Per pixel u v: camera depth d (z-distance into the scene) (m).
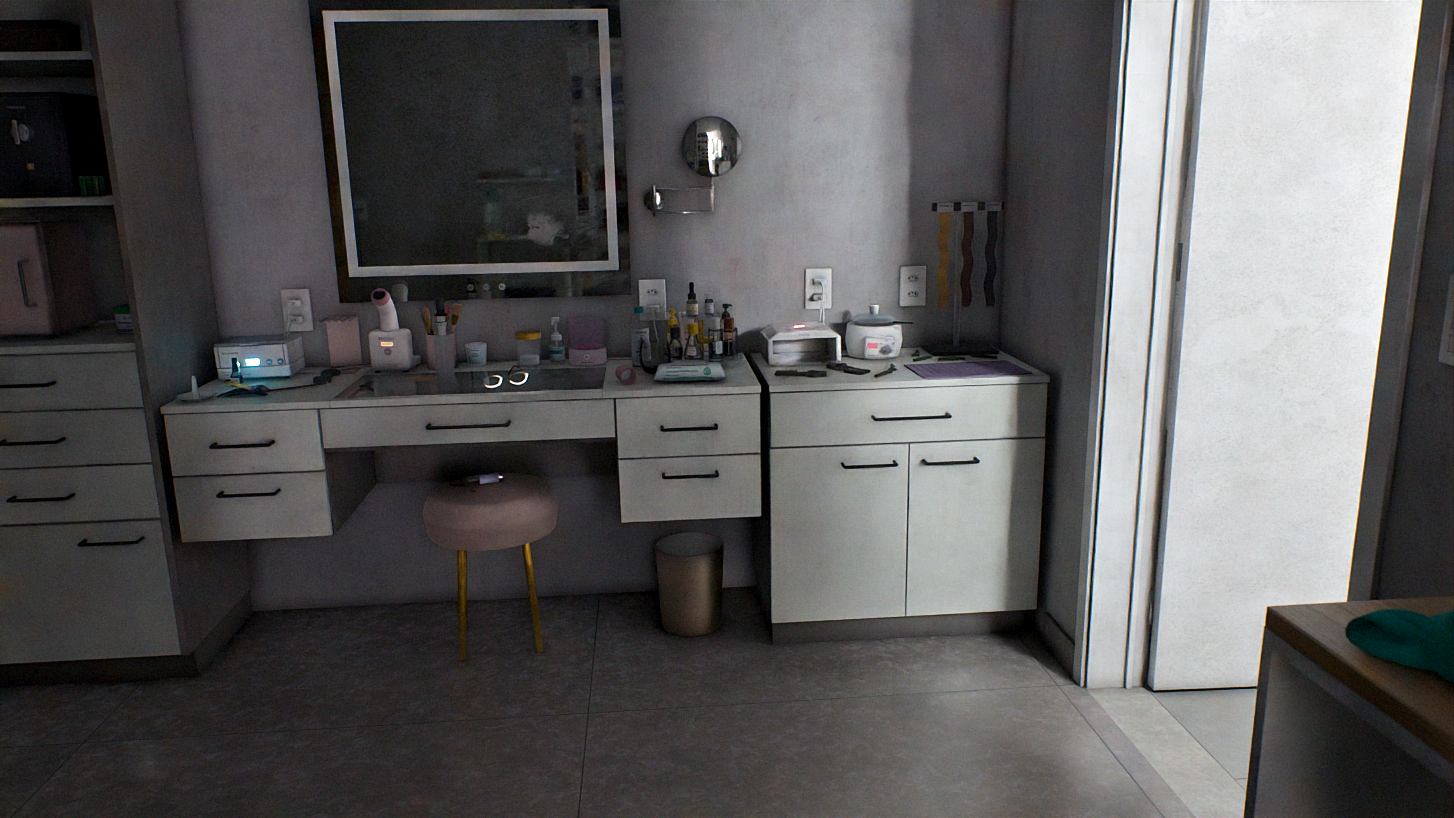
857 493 2.812
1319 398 2.493
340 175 2.945
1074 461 2.702
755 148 3.060
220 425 2.627
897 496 2.824
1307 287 2.430
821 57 3.017
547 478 3.233
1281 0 2.280
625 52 2.969
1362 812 1.093
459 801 2.251
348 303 3.062
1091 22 2.506
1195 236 2.389
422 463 3.170
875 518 2.833
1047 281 2.839
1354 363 2.478
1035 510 2.867
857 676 2.766
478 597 3.302
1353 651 0.947
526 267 3.046
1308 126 2.345
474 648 2.968
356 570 3.248
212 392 2.706
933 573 2.884
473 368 3.028
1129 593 2.627
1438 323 1.443
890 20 3.010
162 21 2.739
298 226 3.001
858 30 3.009
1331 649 0.952
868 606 2.890
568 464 3.210
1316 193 2.380
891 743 2.445
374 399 2.642
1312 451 2.523
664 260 3.111
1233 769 2.317
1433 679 0.895
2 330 2.625
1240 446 2.511
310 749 2.465
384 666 2.871
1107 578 2.613
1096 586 2.615
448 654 2.935
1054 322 2.801
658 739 2.480
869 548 2.851
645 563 3.323
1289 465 2.528
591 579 3.320
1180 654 2.630
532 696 2.693
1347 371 2.481
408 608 3.248
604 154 2.992
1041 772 2.319
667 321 3.153
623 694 2.695
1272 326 2.447
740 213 3.099
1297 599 2.611
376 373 2.980
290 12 2.872
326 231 3.011
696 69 2.996
